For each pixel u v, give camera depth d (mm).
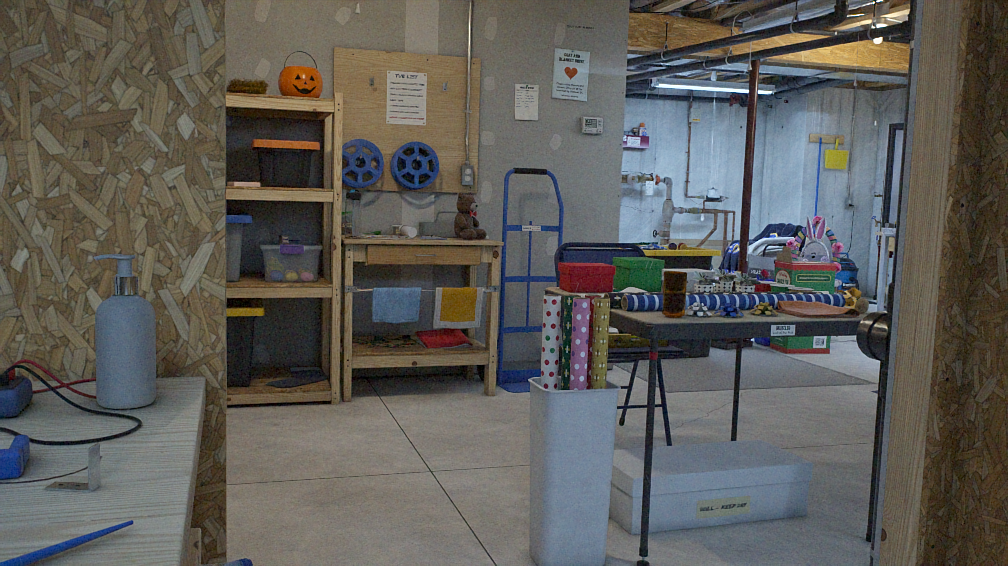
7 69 1044
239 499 2922
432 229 4637
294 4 4518
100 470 749
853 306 7832
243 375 4183
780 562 2549
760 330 2486
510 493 3063
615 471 2808
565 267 3058
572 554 2440
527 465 3384
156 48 1089
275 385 4232
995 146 1450
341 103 4095
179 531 623
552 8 4922
